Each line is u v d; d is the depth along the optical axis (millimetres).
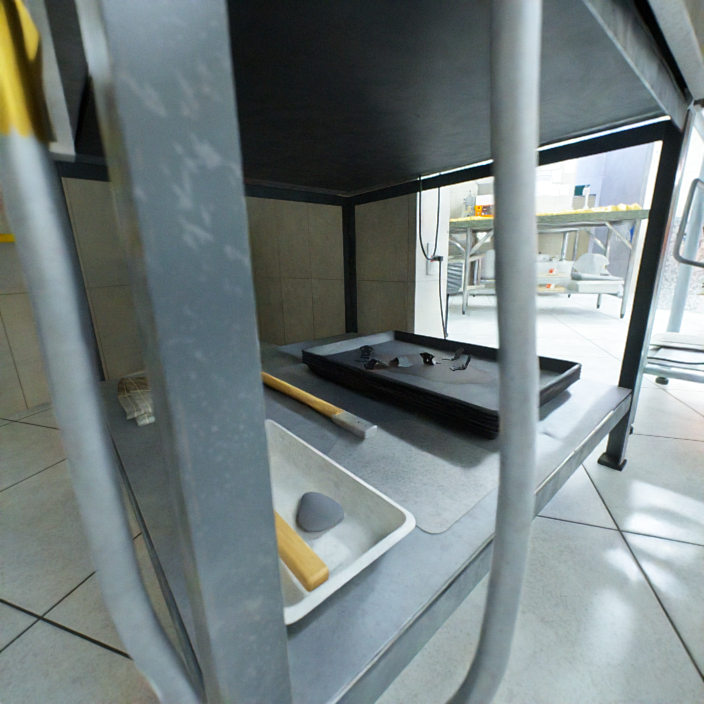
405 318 1362
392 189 1254
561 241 4781
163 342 128
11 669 458
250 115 628
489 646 168
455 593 350
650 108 645
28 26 125
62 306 116
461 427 644
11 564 622
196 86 121
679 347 1093
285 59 458
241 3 358
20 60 103
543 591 545
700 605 516
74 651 477
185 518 153
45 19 194
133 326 1722
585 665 445
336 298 1674
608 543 632
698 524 670
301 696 256
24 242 109
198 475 146
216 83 125
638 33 409
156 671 156
